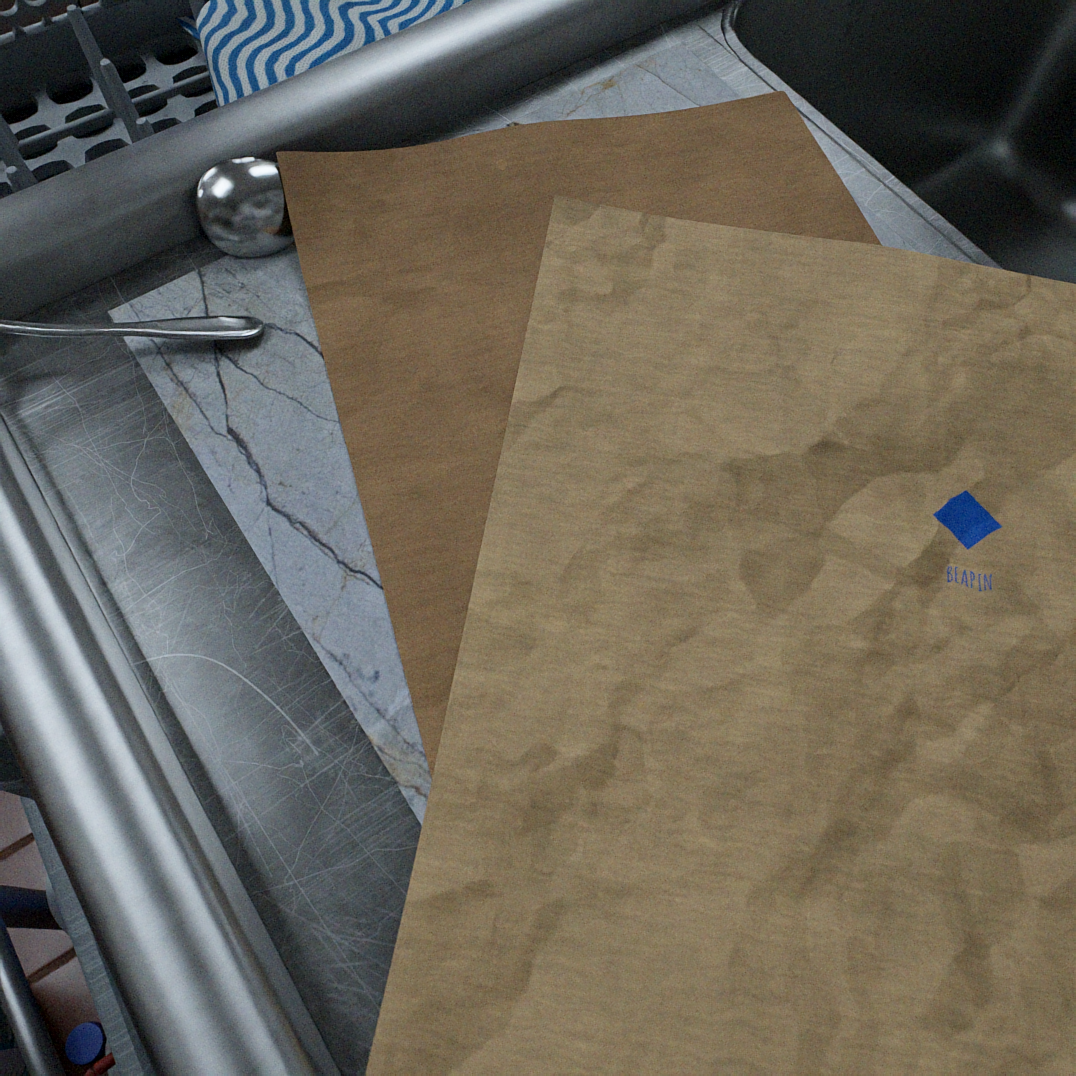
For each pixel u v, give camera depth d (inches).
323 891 11.86
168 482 14.49
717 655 13.13
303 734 12.76
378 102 16.89
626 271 16.25
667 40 19.34
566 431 14.75
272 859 12.02
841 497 14.29
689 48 19.24
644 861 11.85
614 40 19.19
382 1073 10.26
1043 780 12.41
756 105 18.24
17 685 11.64
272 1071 9.85
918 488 14.38
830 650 13.18
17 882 44.25
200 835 11.31
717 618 13.38
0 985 32.77
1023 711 12.82
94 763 11.20
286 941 11.59
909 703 12.85
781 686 12.94
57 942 43.11
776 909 11.48
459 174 16.80
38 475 14.51
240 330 15.36
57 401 15.14
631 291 16.06
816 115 18.39
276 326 15.73
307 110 16.43
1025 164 33.92
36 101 24.39
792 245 16.58
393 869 11.99
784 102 18.29
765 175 17.41
